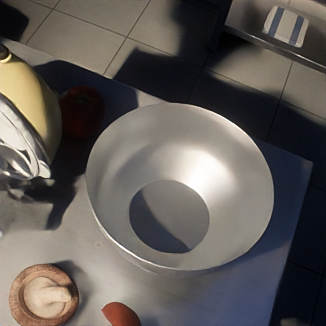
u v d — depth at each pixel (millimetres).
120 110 709
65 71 719
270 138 1906
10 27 1887
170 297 604
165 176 669
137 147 650
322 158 1917
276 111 1972
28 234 600
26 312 530
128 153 645
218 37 1983
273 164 723
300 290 1653
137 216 637
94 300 582
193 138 663
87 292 585
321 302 1649
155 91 1891
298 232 1749
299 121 1975
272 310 624
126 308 559
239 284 630
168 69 1952
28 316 529
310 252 1724
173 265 603
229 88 1974
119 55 1933
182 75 1953
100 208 603
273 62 2090
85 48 1915
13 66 509
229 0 1833
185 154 671
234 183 660
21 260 584
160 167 666
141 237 626
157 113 629
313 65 1953
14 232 597
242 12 1982
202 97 1925
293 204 700
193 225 649
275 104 1987
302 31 1986
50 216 617
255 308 620
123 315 547
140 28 2020
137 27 2019
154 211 646
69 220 620
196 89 1936
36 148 526
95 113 637
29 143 516
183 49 2016
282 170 722
